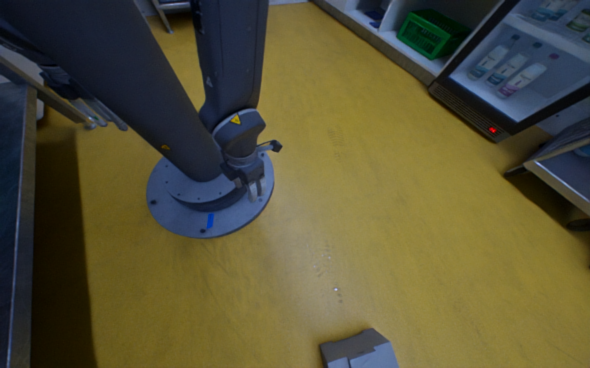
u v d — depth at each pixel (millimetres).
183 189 575
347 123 1019
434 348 557
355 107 1098
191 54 1174
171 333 505
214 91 198
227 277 586
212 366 482
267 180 729
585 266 752
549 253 762
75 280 538
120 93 273
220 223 624
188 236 592
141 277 560
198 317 529
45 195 646
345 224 722
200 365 481
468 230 772
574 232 830
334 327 554
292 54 1319
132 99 286
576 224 801
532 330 612
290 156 858
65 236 591
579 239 814
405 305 605
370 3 1618
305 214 723
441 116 1154
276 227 685
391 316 585
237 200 669
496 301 645
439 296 631
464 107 1097
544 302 662
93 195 665
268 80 1131
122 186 694
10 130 501
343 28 1646
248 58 177
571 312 655
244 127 231
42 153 723
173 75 327
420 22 1216
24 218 409
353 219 736
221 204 610
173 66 1092
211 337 511
